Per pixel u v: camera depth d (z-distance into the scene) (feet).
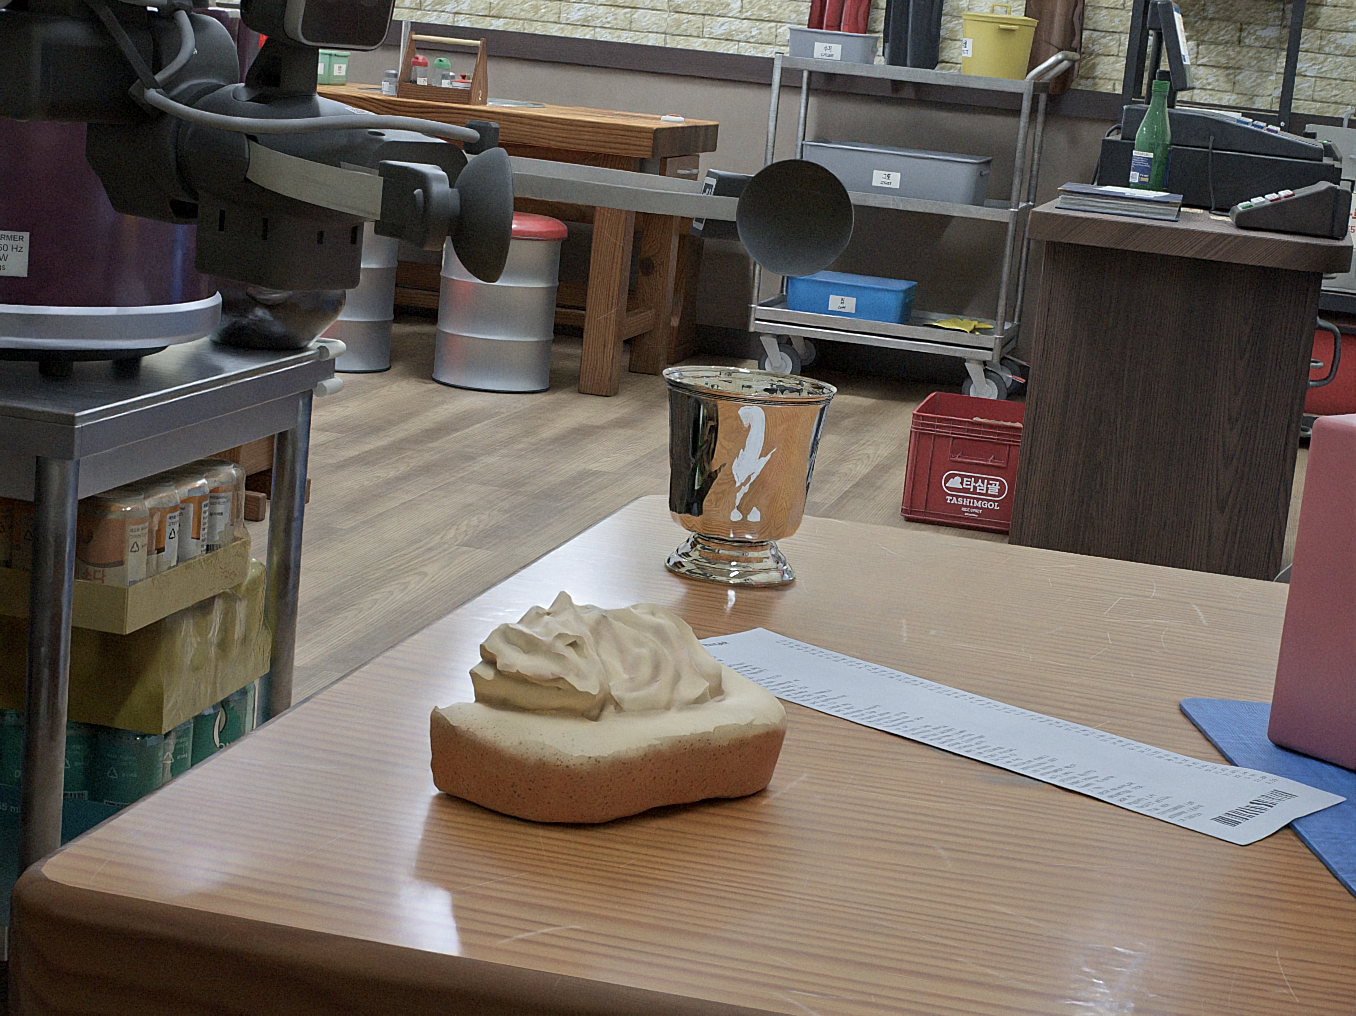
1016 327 23.590
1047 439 13.066
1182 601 3.902
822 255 2.783
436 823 2.496
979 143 23.947
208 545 8.239
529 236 20.803
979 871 2.514
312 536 14.843
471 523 15.669
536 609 2.640
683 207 2.802
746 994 2.132
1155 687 3.338
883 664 3.317
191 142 2.934
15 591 7.663
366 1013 2.154
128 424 7.321
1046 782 2.848
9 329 7.278
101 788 8.137
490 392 21.047
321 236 2.911
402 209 2.444
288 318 8.459
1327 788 2.904
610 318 21.304
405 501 16.147
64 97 2.902
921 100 24.014
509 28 24.893
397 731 2.795
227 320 8.452
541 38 24.762
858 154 22.629
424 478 16.986
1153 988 2.238
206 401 7.841
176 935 2.181
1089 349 12.935
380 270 21.312
